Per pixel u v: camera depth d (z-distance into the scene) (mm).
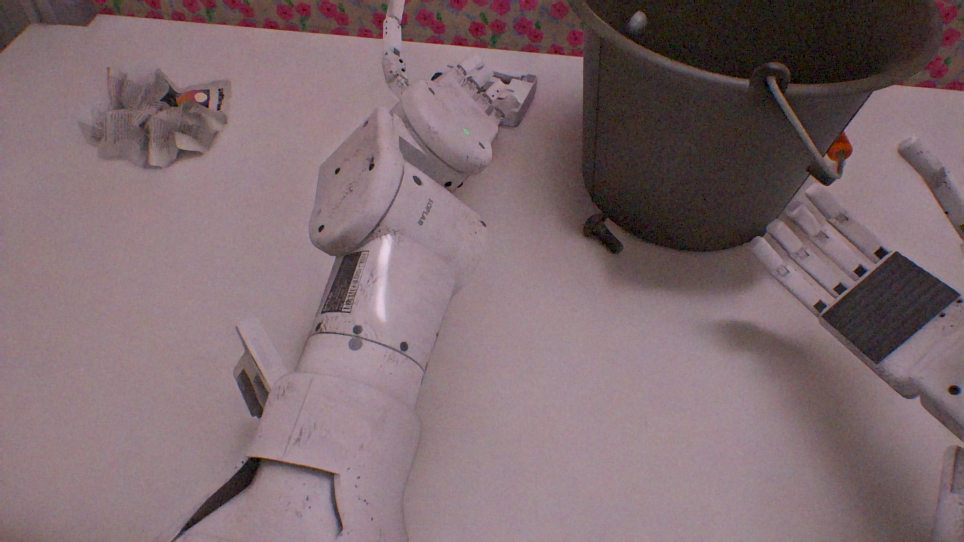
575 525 516
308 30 951
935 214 753
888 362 479
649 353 620
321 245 427
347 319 398
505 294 660
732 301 663
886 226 738
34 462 535
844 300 521
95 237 691
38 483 524
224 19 953
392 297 407
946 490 398
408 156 478
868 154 817
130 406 569
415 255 427
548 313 646
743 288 674
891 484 546
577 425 571
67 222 703
